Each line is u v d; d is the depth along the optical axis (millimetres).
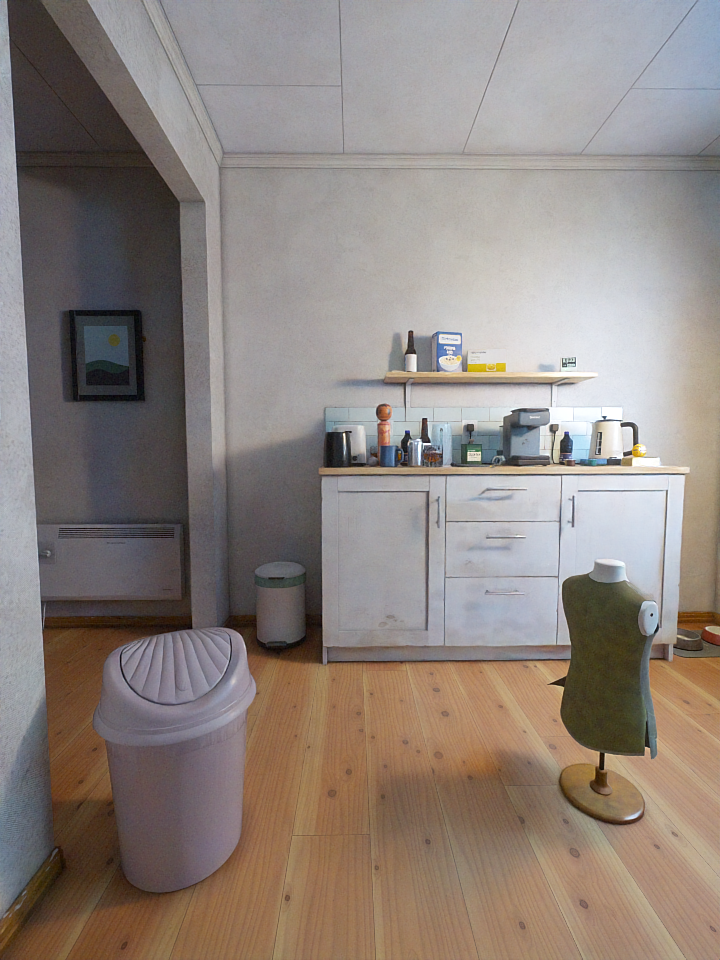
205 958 829
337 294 2313
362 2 1486
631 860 1026
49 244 2275
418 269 2309
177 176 1856
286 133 2094
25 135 2103
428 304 2323
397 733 1492
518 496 1912
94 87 1828
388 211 2286
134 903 931
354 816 1152
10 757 871
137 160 2236
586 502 1926
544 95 1876
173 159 1748
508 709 1630
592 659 1166
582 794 1203
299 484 2382
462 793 1229
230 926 885
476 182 2282
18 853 891
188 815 943
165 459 2362
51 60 1702
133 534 2314
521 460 2008
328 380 2344
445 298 2322
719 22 1559
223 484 2313
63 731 1508
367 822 1133
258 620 2172
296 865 1016
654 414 2381
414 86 1828
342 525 1919
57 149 2200
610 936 865
